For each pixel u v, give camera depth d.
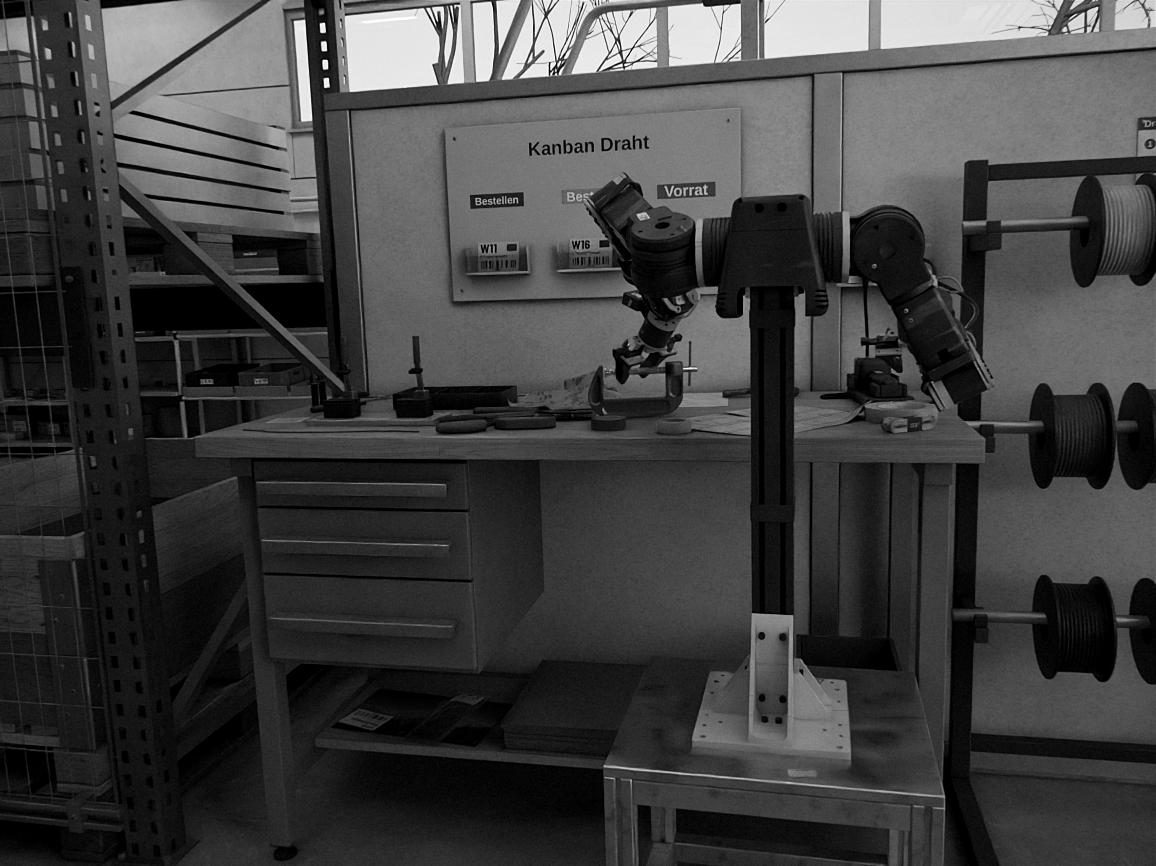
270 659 1.887
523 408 1.876
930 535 1.583
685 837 1.744
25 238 1.774
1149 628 1.830
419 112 2.269
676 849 1.729
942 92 2.025
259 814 2.129
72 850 1.977
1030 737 2.093
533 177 2.220
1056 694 2.165
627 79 2.147
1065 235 2.017
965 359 1.319
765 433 1.383
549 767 2.295
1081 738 2.169
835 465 2.181
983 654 2.186
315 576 1.815
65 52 1.727
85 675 1.896
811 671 1.632
